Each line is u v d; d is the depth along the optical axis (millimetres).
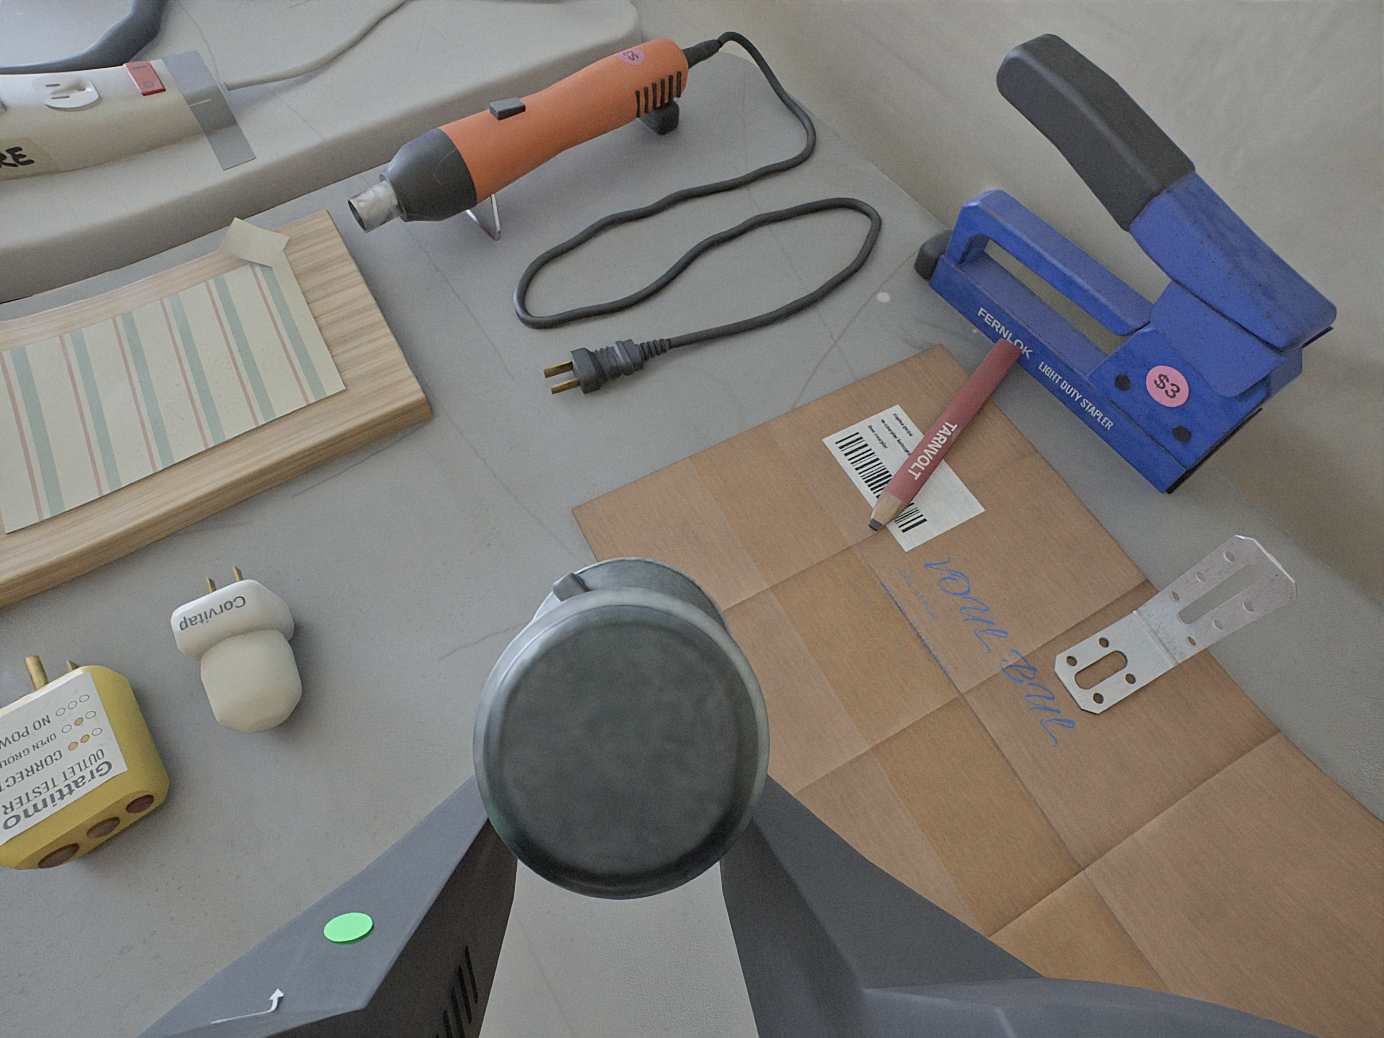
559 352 448
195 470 383
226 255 459
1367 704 350
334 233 469
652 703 73
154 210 511
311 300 441
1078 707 343
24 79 520
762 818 94
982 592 371
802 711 341
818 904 77
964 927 73
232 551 381
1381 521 413
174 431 393
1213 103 385
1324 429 411
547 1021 285
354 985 64
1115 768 330
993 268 453
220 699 310
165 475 381
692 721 73
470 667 353
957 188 556
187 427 395
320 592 371
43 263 499
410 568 378
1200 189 328
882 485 400
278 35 611
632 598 77
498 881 99
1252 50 366
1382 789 333
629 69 490
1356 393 392
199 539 384
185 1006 62
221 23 617
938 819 319
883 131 592
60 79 520
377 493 399
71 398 403
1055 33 435
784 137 549
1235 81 374
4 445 387
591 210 508
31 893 306
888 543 383
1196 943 297
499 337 453
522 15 627
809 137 540
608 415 426
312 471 405
